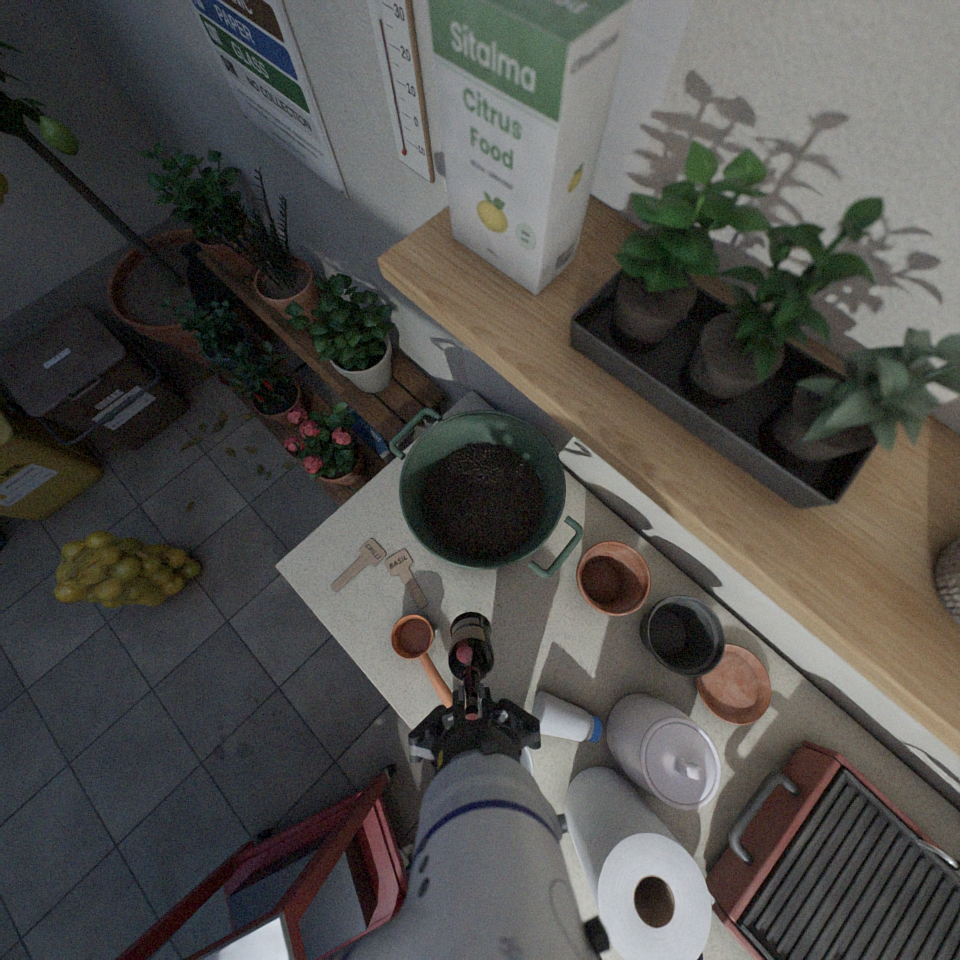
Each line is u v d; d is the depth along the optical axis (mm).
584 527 829
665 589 788
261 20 554
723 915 564
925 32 197
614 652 753
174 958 1277
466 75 243
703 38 255
